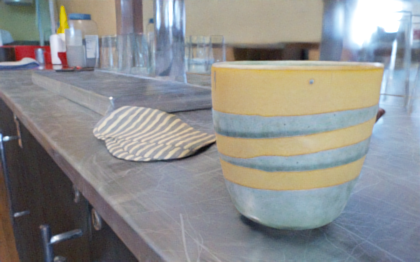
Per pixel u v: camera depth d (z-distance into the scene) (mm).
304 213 170
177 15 808
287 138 154
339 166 161
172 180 258
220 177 265
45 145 397
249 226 192
